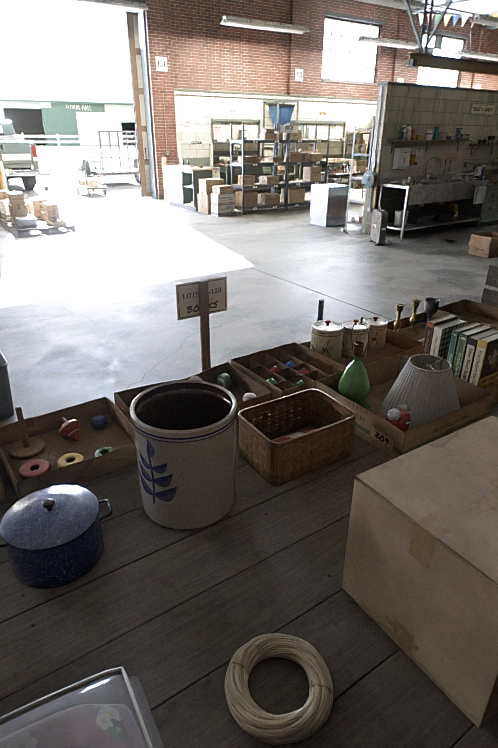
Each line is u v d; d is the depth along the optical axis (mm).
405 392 1737
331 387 1882
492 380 1975
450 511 912
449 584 848
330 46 15063
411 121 8729
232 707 872
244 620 1060
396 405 1764
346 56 15522
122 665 969
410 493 957
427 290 6055
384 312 5311
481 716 857
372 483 984
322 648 1004
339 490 1445
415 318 2528
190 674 954
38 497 1202
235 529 1301
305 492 1436
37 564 1091
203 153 13768
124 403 1729
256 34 13500
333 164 15487
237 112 13888
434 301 2604
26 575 1113
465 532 865
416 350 2218
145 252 7784
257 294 5853
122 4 10069
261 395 1780
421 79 17589
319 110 15376
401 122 8607
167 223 10172
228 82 13546
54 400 3543
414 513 908
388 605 1004
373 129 8610
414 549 900
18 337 4599
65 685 934
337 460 1561
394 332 2389
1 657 982
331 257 7579
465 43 18021
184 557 1215
